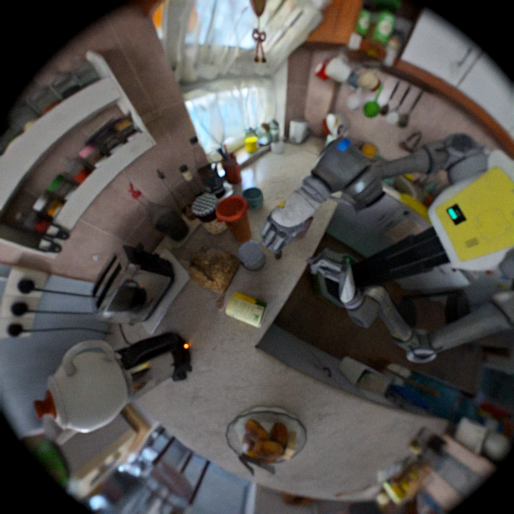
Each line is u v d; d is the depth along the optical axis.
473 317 0.115
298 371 0.311
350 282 0.250
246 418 0.245
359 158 0.131
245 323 0.350
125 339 0.308
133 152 0.156
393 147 0.564
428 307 1.128
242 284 0.386
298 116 0.623
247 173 0.561
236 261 0.360
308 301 1.228
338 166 0.150
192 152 0.334
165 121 0.188
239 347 0.328
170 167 0.306
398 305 1.110
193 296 0.373
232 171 0.454
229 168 0.437
